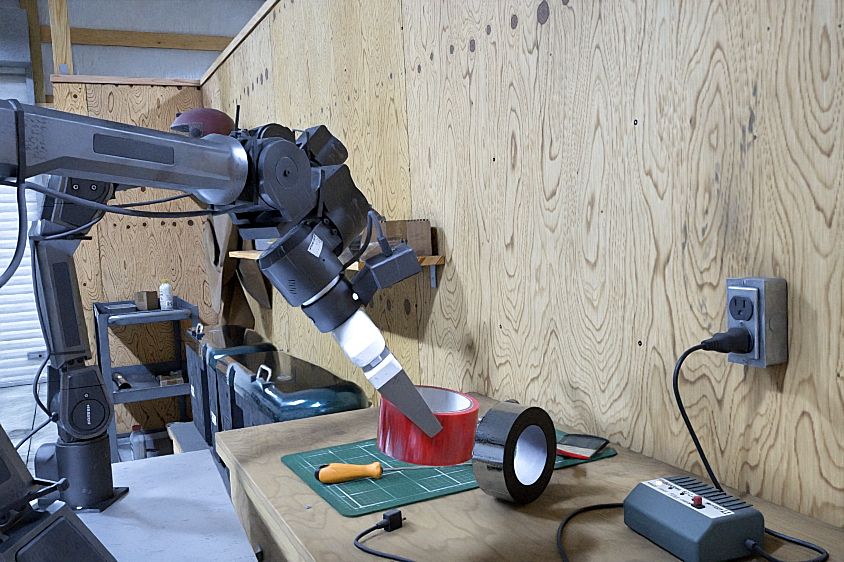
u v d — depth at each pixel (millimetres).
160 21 7282
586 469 1099
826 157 844
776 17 888
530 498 980
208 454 1170
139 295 4073
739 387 980
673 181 1057
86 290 4102
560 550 830
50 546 444
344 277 674
